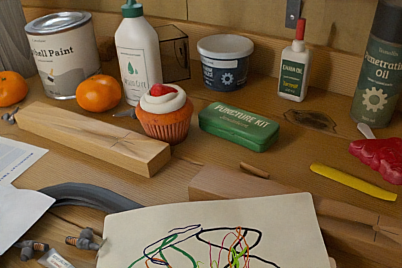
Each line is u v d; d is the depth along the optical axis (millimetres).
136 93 509
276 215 352
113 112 521
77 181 413
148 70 479
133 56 464
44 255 336
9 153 445
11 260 332
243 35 581
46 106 489
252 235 341
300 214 350
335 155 461
